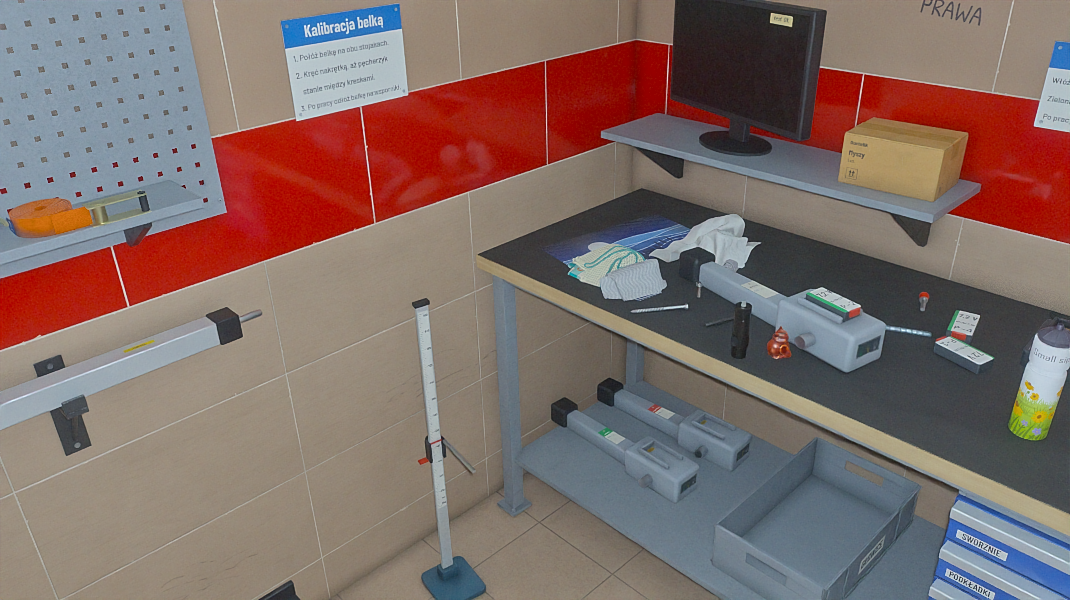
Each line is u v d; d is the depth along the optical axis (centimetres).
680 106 246.6
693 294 200.4
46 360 159.7
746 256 216.0
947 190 187.3
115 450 175.9
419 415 236.7
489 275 238.4
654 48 246.3
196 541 197.6
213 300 180.6
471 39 206.8
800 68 192.6
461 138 214.8
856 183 192.2
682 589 234.7
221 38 163.8
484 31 208.9
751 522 223.6
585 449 258.5
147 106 156.6
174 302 174.5
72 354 163.3
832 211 222.1
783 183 199.9
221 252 178.3
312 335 201.9
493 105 218.8
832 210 222.0
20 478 163.9
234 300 184.2
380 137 197.3
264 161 178.5
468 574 239.7
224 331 174.5
